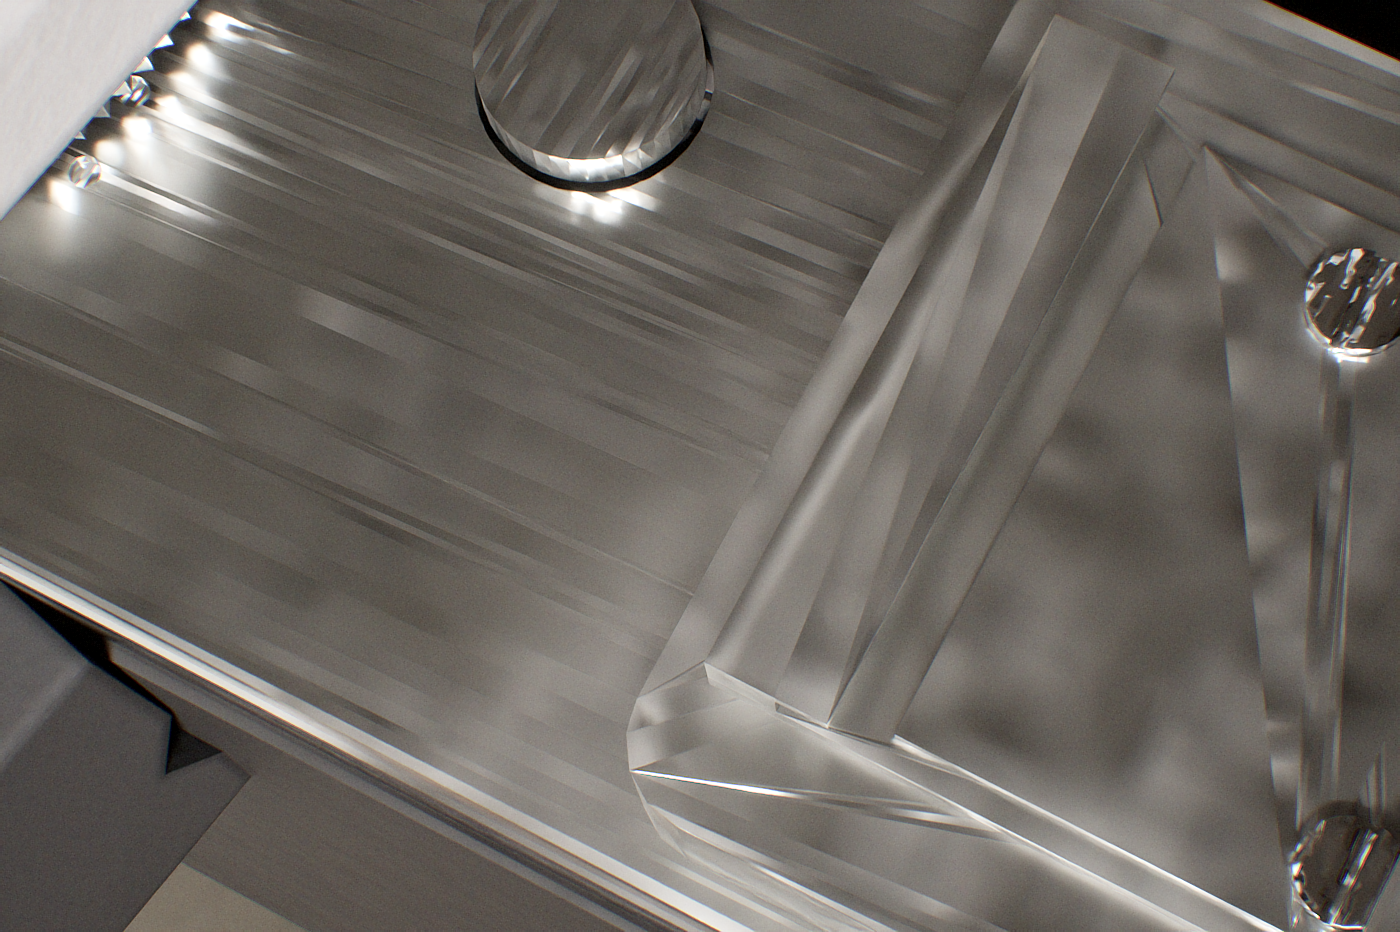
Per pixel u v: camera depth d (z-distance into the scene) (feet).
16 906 0.346
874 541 0.290
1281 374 0.296
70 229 0.329
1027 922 0.288
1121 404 0.296
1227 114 0.307
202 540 0.319
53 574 0.319
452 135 0.329
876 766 0.292
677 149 0.335
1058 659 0.290
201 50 0.334
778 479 0.301
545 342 0.323
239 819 0.432
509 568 0.317
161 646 0.323
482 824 0.318
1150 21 0.310
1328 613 0.290
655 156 0.325
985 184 0.298
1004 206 0.298
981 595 0.292
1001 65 0.310
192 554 0.319
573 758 0.311
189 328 0.325
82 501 0.321
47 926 0.354
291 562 0.318
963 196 0.298
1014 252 0.296
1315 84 0.308
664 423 0.320
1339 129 0.306
